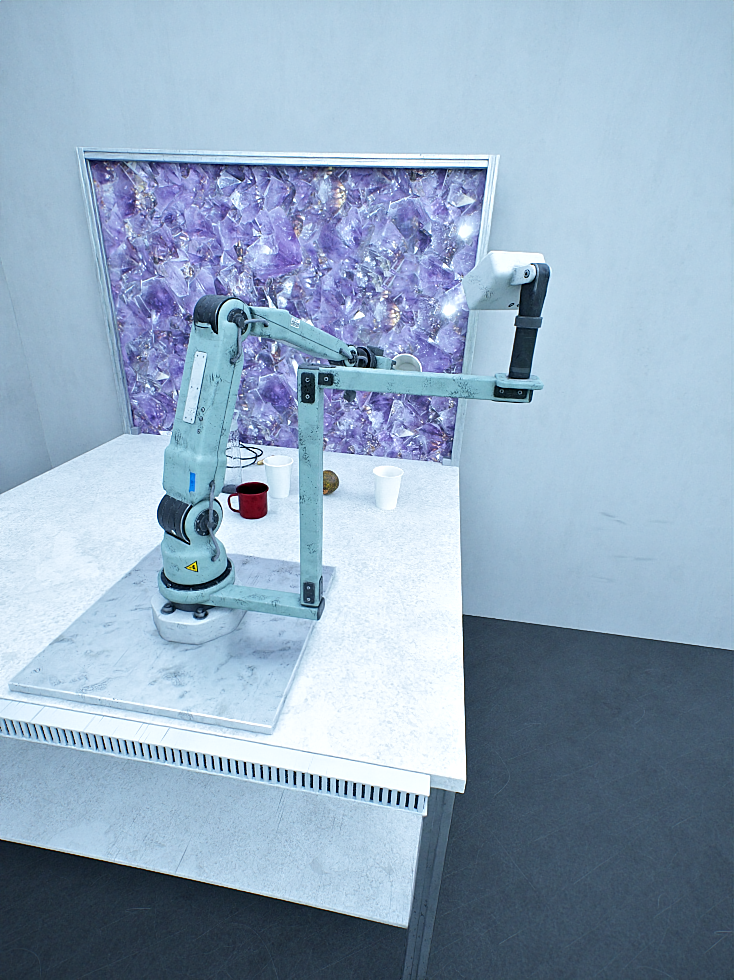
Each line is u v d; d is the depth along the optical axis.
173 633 0.889
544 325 1.649
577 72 1.386
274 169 1.545
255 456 1.797
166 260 1.710
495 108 1.443
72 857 1.246
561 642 2.024
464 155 1.424
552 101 1.418
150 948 1.092
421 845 0.787
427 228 1.538
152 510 1.395
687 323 1.587
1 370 1.879
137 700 0.777
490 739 1.593
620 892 1.225
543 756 1.547
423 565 1.192
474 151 1.490
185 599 0.872
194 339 0.821
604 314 1.611
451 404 1.740
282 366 1.789
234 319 0.798
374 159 1.470
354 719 0.781
